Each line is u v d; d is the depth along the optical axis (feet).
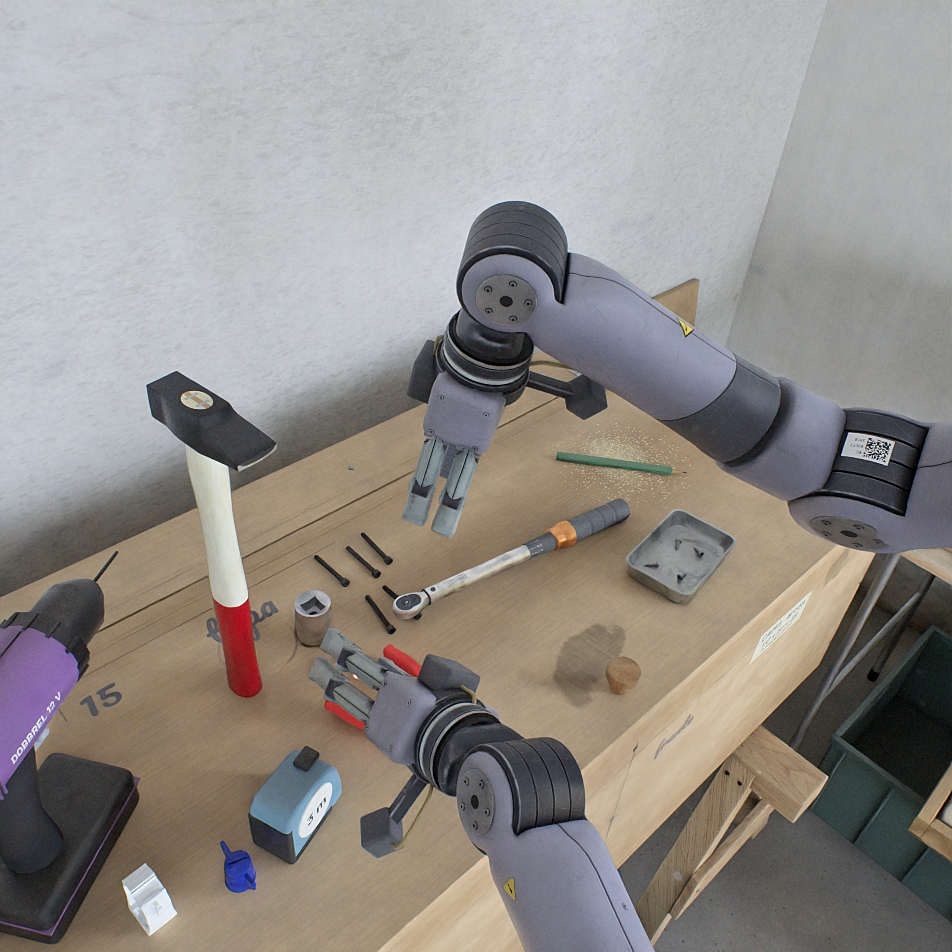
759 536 3.310
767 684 3.779
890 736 5.854
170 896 2.144
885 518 1.983
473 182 4.043
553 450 3.626
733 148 5.462
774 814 5.400
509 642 2.828
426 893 2.194
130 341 3.236
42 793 2.167
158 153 2.948
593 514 3.204
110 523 3.601
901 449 2.007
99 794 2.176
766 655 3.456
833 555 3.365
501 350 1.905
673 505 3.412
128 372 3.297
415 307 4.202
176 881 2.173
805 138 5.779
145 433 3.492
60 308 2.988
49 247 2.858
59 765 2.228
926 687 5.923
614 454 3.635
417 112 3.613
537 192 4.389
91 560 2.972
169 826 2.279
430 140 3.737
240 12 2.898
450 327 2.027
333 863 2.235
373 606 2.885
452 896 2.271
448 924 2.370
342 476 3.402
